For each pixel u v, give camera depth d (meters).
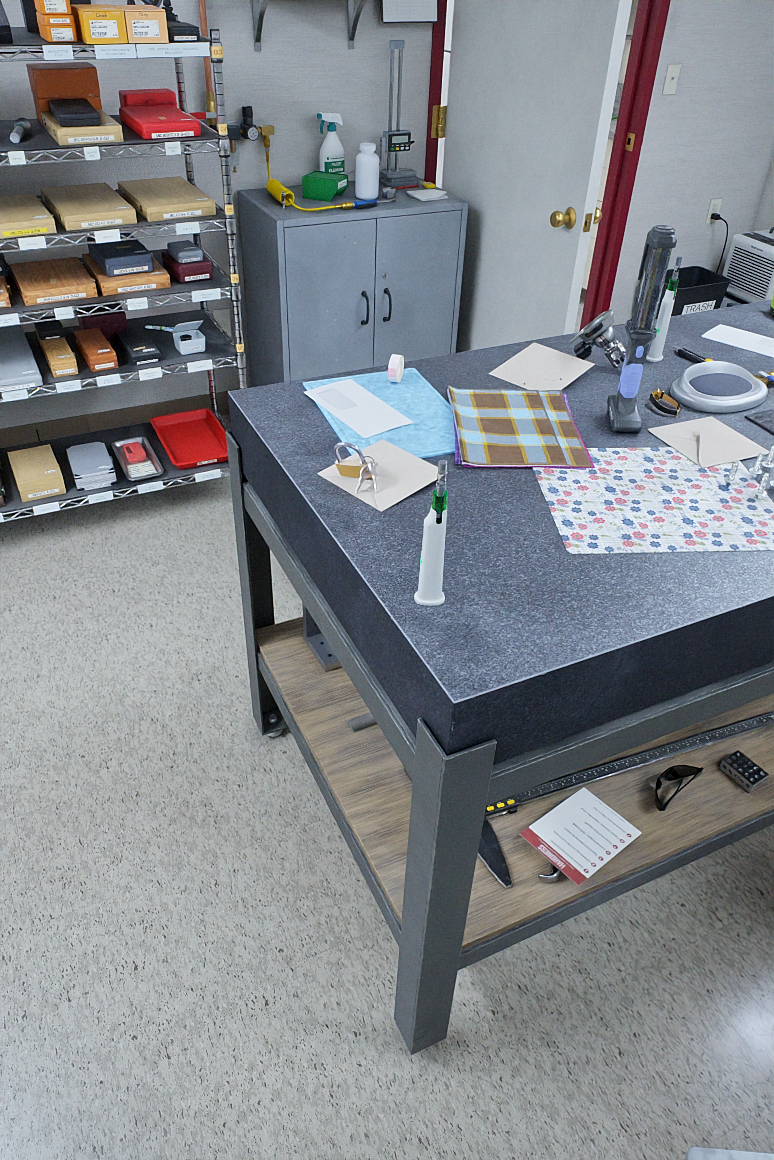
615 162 3.849
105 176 2.930
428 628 1.098
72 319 3.157
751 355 1.848
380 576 1.183
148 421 3.519
